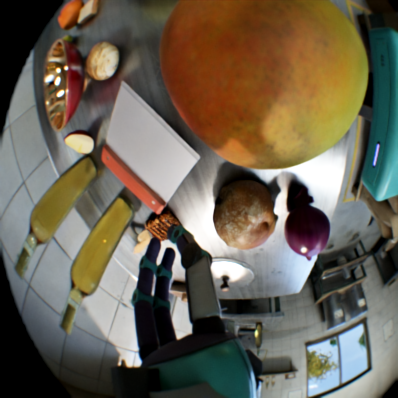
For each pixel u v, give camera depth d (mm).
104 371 119
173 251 124
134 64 112
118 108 135
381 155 133
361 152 862
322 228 147
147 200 209
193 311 57
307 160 73
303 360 1107
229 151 70
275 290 431
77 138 132
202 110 52
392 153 106
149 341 54
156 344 56
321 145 60
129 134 157
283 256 297
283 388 875
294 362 1140
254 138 56
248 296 482
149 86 131
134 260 404
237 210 163
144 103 134
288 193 199
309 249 154
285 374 975
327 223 151
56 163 151
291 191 197
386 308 810
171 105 146
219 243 286
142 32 89
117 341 236
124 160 181
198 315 55
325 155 157
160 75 124
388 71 56
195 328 52
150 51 105
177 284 469
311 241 150
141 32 88
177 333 558
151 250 105
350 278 1662
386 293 985
